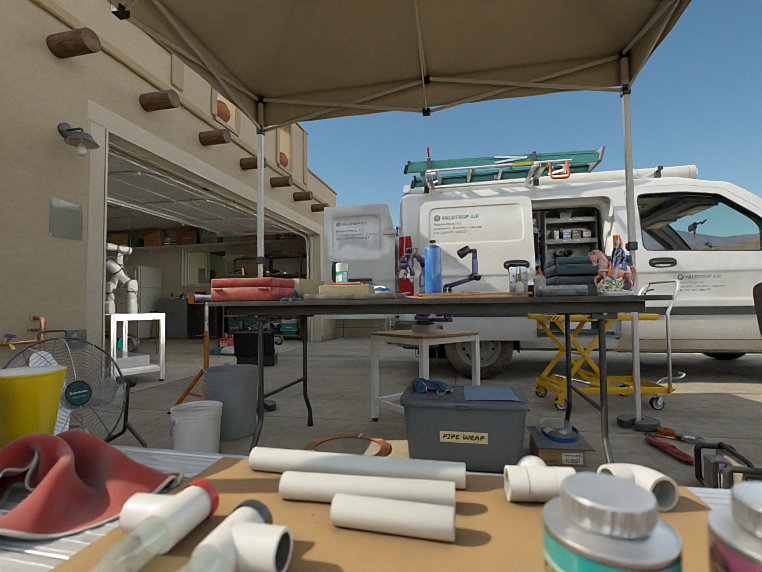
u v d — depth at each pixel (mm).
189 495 353
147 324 8939
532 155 3698
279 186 5808
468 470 1677
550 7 2133
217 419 1881
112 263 3644
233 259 8500
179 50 1993
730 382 3392
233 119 4909
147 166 3879
